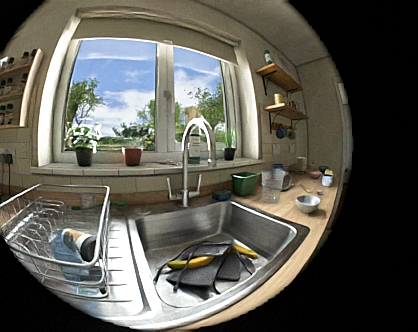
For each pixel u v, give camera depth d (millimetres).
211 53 845
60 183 496
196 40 820
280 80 902
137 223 457
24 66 359
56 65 541
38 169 437
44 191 457
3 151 371
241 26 902
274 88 987
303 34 637
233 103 1031
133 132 616
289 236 262
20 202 366
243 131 1007
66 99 673
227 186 748
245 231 461
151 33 720
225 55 899
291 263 136
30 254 79
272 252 300
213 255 342
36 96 458
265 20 750
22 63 362
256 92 880
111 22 639
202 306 112
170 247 500
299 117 924
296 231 238
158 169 605
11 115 377
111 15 609
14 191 388
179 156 862
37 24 388
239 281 252
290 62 1258
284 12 516
